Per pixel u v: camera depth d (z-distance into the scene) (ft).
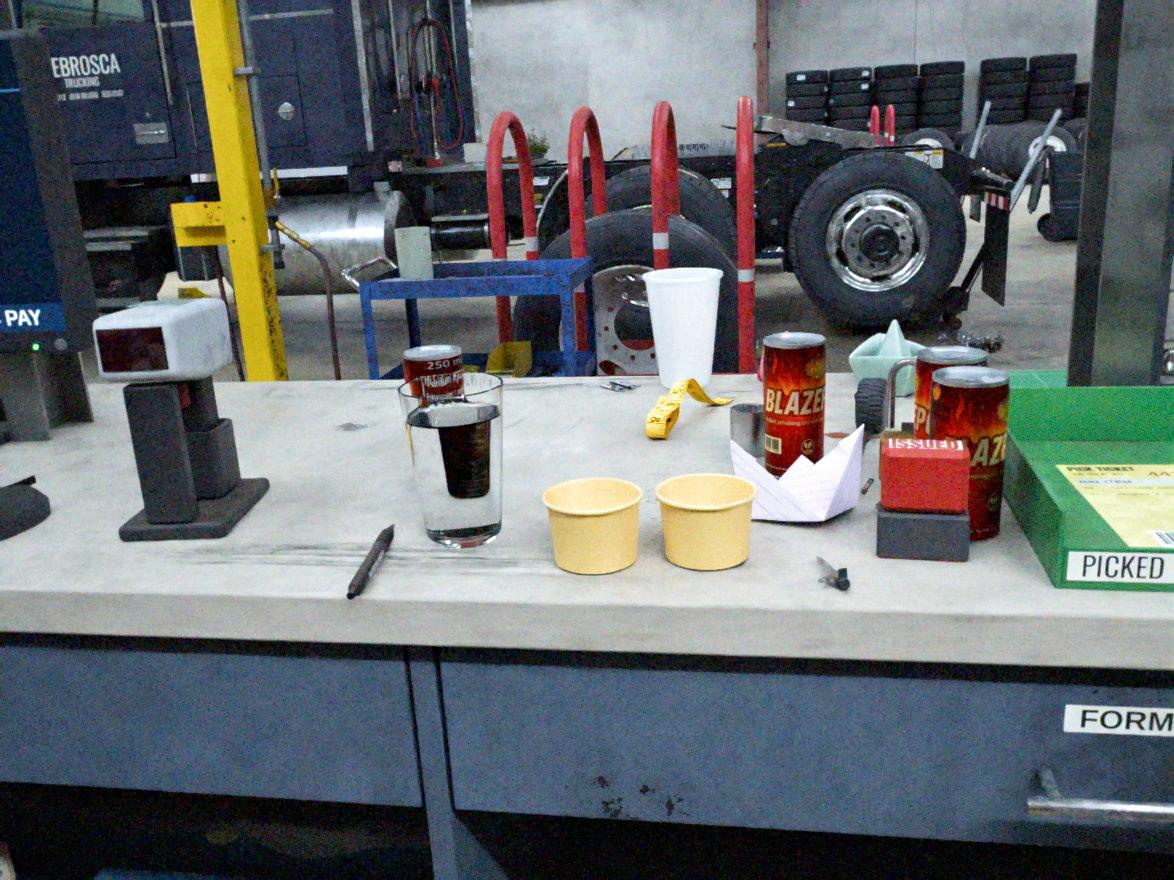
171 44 20.160
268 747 2.610
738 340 13.235
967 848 3.894
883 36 82.153
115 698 2.647
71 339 3.498
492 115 89.108
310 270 21.227
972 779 2.305
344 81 19.766
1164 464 2.861
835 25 82.509
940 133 64.595
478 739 2.496
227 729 2.615
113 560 2.646
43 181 3.348
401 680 2.485
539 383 4.236
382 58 21.847
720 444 3.311
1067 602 2.130
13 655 2.663
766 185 21.018
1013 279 26.687
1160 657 2.084
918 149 20.675
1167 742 2.203
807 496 2.665
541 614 2.294
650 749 2.423
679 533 2.366
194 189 23.502
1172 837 2.265
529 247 14.493
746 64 84.470
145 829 4.273
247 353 11.063
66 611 2.512
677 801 2.452
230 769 2.651
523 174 14.183
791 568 2.368
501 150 12.591
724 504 2.311
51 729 2.713
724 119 85.996
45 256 3.422
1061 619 2.096
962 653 2.153
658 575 2.371
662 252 12.381
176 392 2.677
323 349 22.755
